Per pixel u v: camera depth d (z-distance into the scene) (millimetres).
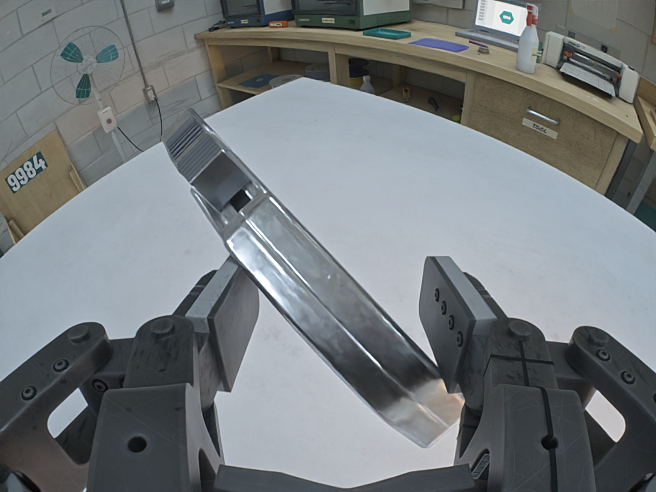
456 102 1467
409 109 834
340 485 274
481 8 1034
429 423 75
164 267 507
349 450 302
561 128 722
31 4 800
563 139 736
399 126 764
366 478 277
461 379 64
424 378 73
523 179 591
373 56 1081
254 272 83
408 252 485
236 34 1448
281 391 356
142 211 623
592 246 451
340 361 76
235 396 354
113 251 547
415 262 471
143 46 1527
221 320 66
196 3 1597
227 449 307
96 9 1150
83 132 1522
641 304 351
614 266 413
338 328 78
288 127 803
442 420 76
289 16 1464
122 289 480
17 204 1315
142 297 466
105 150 1701
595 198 537
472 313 62
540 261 445
